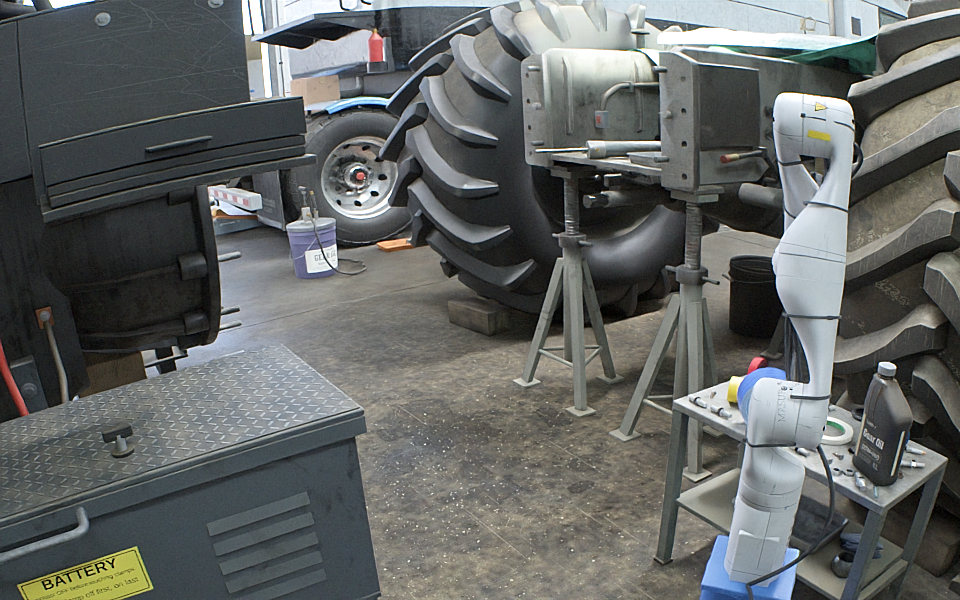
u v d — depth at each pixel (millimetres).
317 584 1056
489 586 1882
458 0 4685
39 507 777
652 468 2345
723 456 2384
